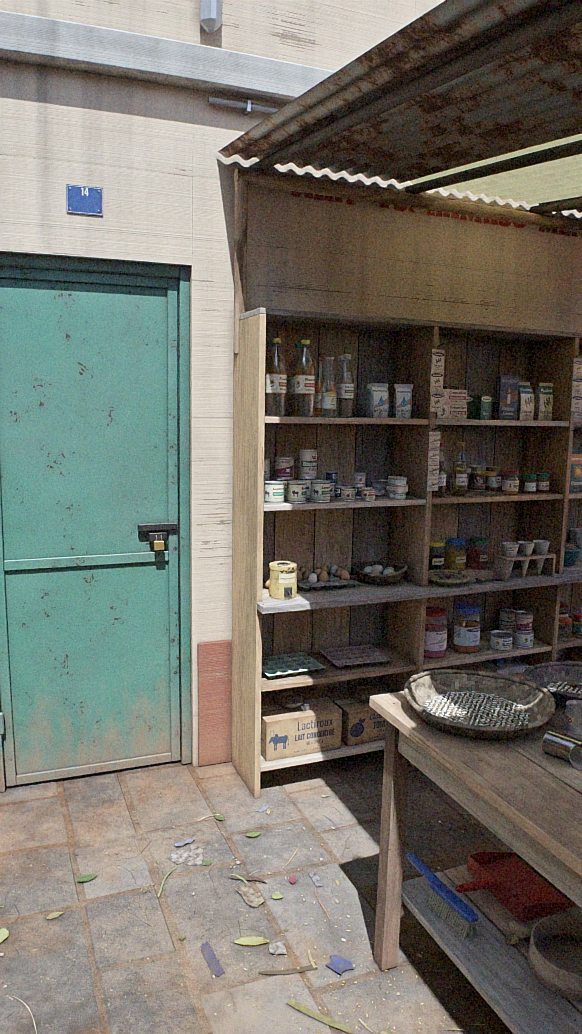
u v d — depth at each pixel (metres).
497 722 1.704
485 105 1.855
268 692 3.078
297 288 2.890
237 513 2.838
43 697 2.815
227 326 2.808
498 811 1.438
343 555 3.113
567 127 1.984
